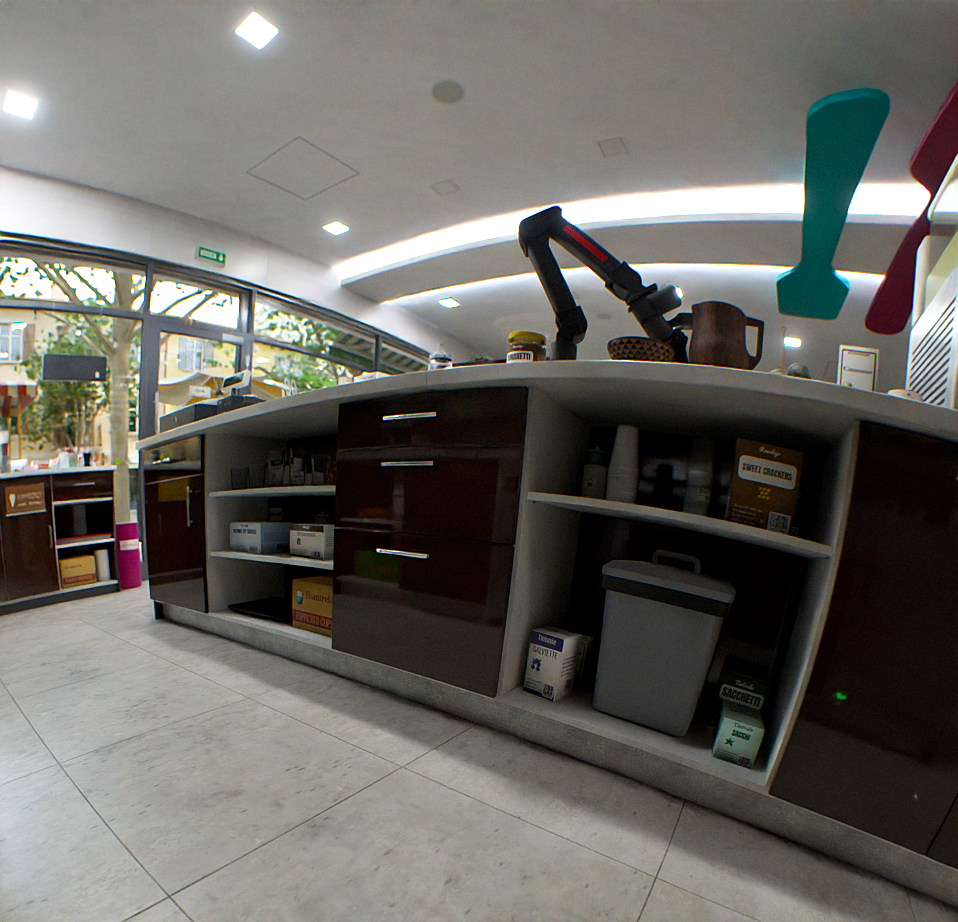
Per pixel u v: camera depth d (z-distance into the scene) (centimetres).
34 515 254.4
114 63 103.2
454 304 442.0
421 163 207.8
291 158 200.8
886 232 132.6
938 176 82.8
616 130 148.5
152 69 111.8
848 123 79.5
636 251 258.0
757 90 95.1
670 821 97.4
